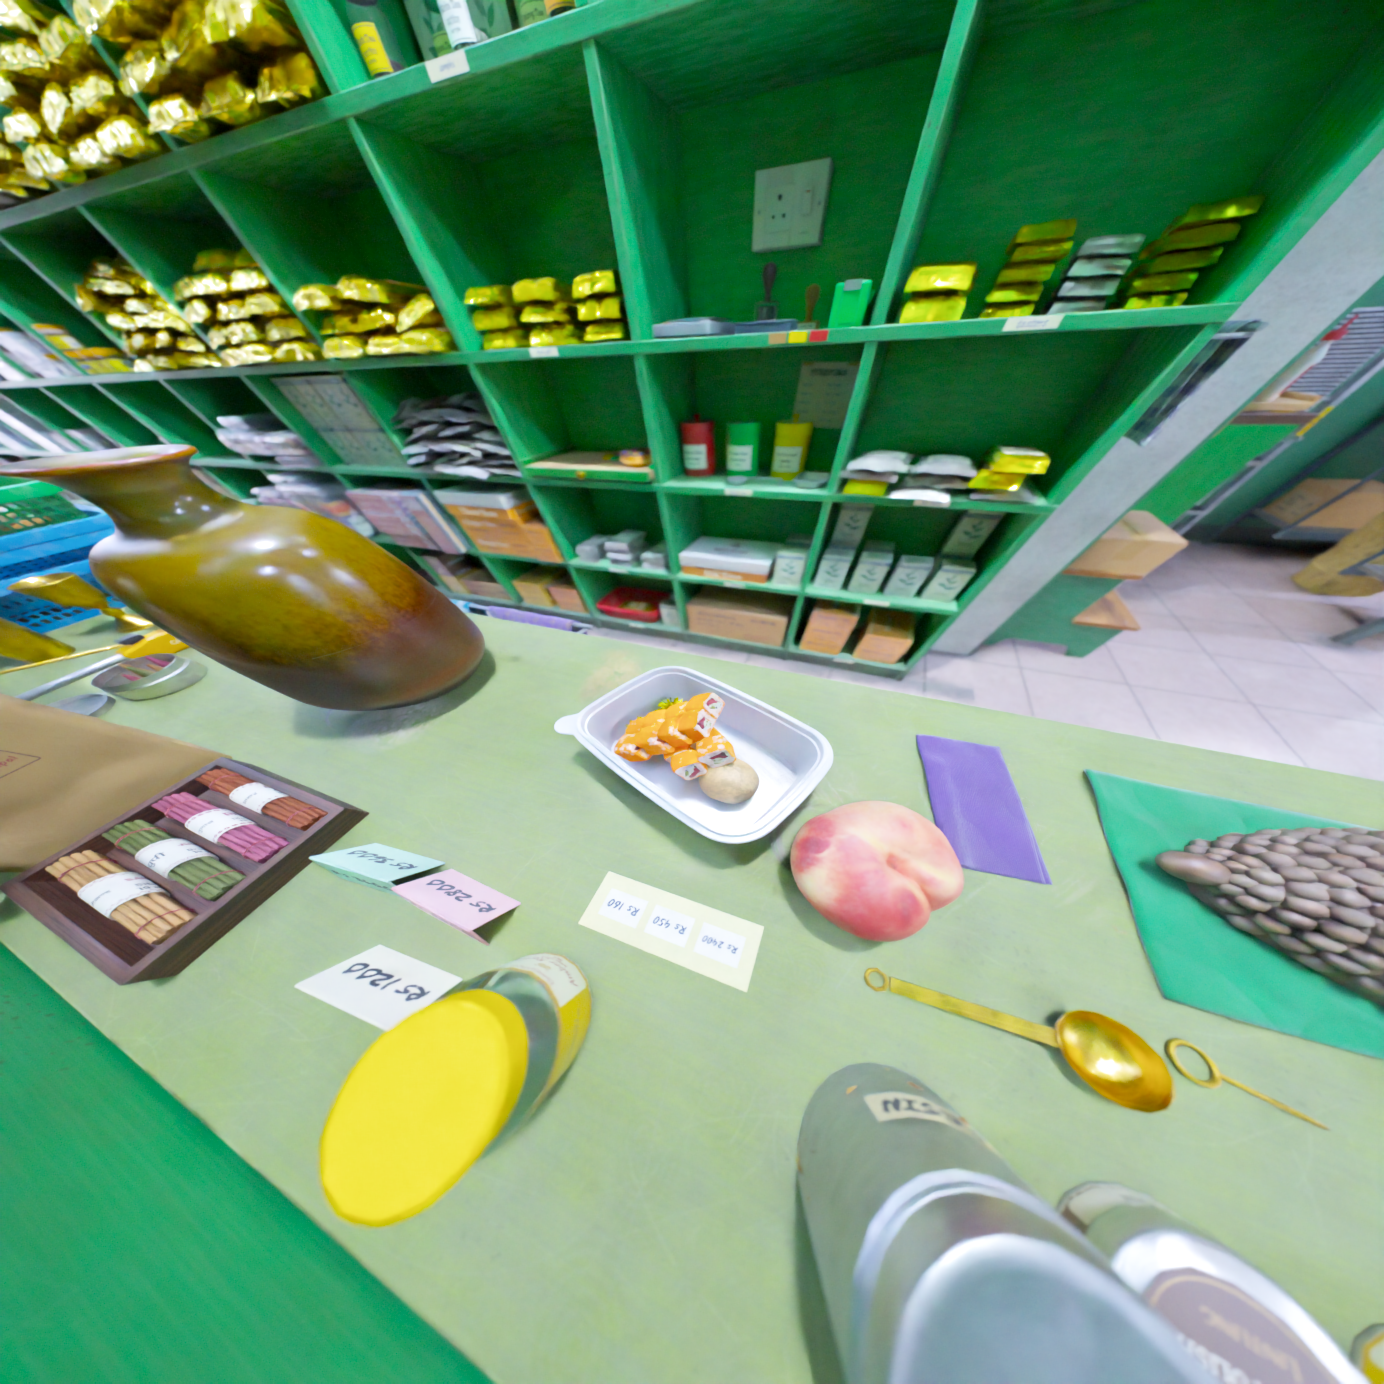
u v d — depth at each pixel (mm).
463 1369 122
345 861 220
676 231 624
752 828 193
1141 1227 123
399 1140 108
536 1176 149
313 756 317
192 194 710
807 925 210
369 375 910
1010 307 545
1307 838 203
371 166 551
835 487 754
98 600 455
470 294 678
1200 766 277
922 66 464
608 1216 141
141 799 278
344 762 310
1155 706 1124
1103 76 437
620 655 407
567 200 656
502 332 717
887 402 766
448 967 202
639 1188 146
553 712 345
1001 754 290
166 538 198
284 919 223
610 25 398
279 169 639
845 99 498
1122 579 1026
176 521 199
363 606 252
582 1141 155
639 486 892
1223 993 180
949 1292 82
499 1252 137
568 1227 140
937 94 377
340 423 1073
